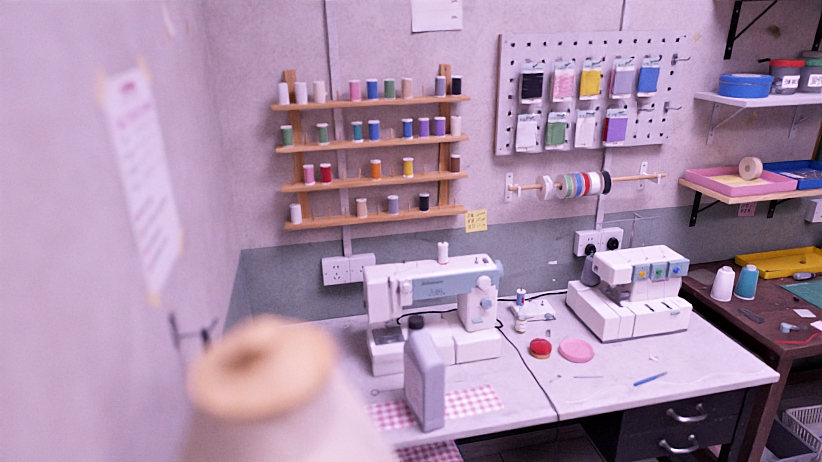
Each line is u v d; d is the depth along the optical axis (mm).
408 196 1652
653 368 1480
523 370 1482
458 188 1678
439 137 1538
